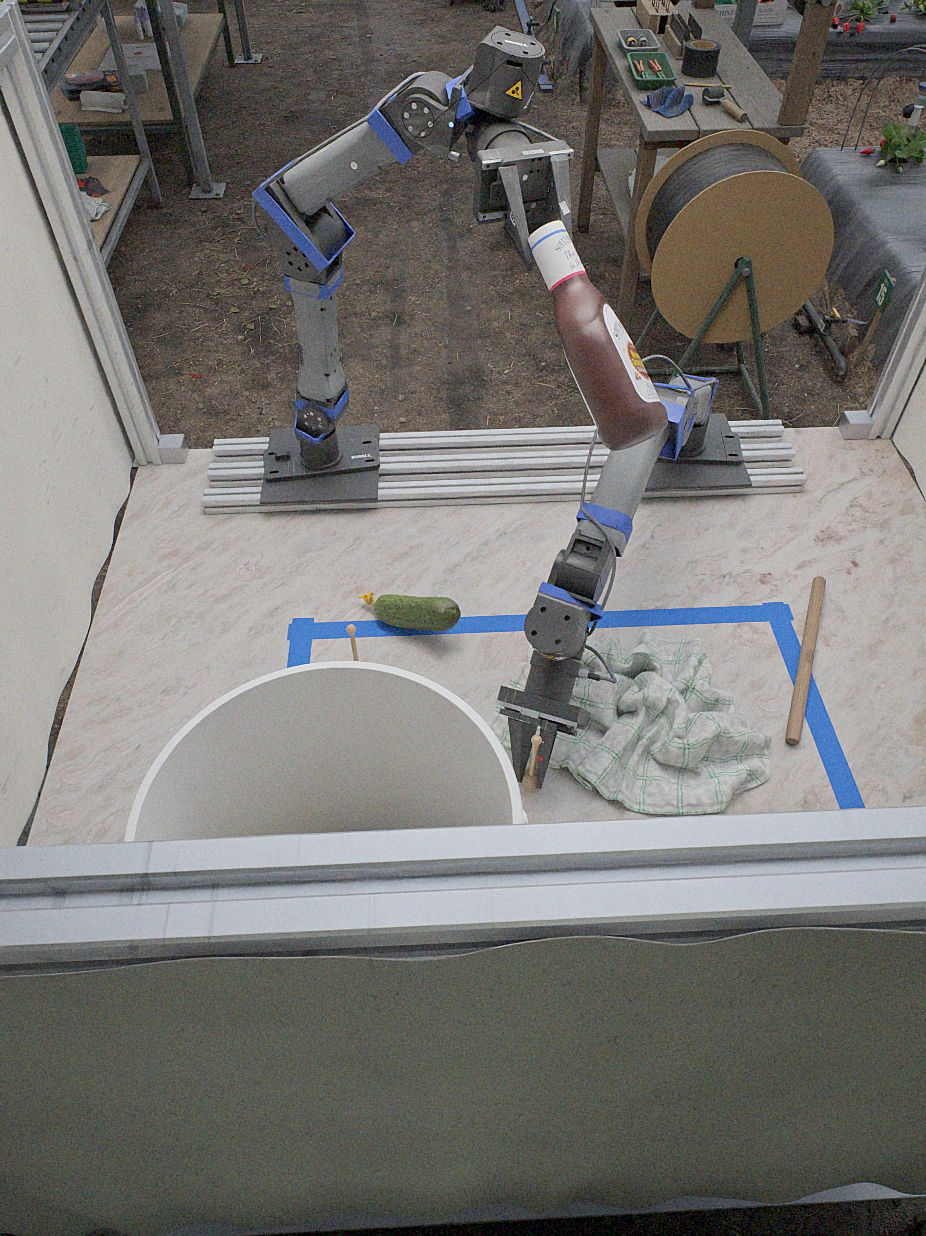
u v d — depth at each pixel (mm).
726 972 338
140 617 1284
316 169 1053
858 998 360
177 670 1221
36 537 1119
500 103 926
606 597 1019
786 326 3269
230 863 327
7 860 329
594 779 1070
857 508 1424
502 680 1205
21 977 303
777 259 2449
